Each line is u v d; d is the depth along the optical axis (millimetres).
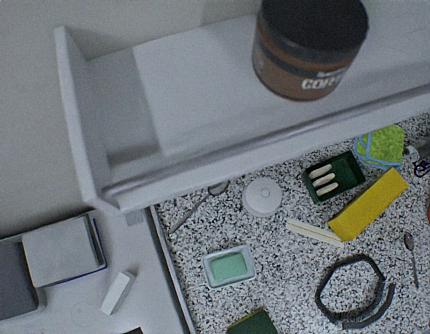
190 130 332
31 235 728
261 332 668
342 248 753
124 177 318
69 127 261
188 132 331
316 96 327
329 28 265
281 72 299
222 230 767
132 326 746
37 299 704
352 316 704
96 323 747
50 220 904
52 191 702
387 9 385
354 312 707
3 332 730
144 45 364
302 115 337
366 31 265
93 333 739
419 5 390
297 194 792
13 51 301
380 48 365
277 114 337
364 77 352
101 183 270
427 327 689
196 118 336
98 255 738
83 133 262
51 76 362
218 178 318
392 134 818
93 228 780
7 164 513
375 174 807
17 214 760
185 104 341
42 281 700
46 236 729
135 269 788
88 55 354
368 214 709
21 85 354
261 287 728
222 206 784
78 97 279
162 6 325
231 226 770
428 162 816
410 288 720
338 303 714
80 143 257
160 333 742
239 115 337
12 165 523
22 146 480
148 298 767
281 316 708
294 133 278
